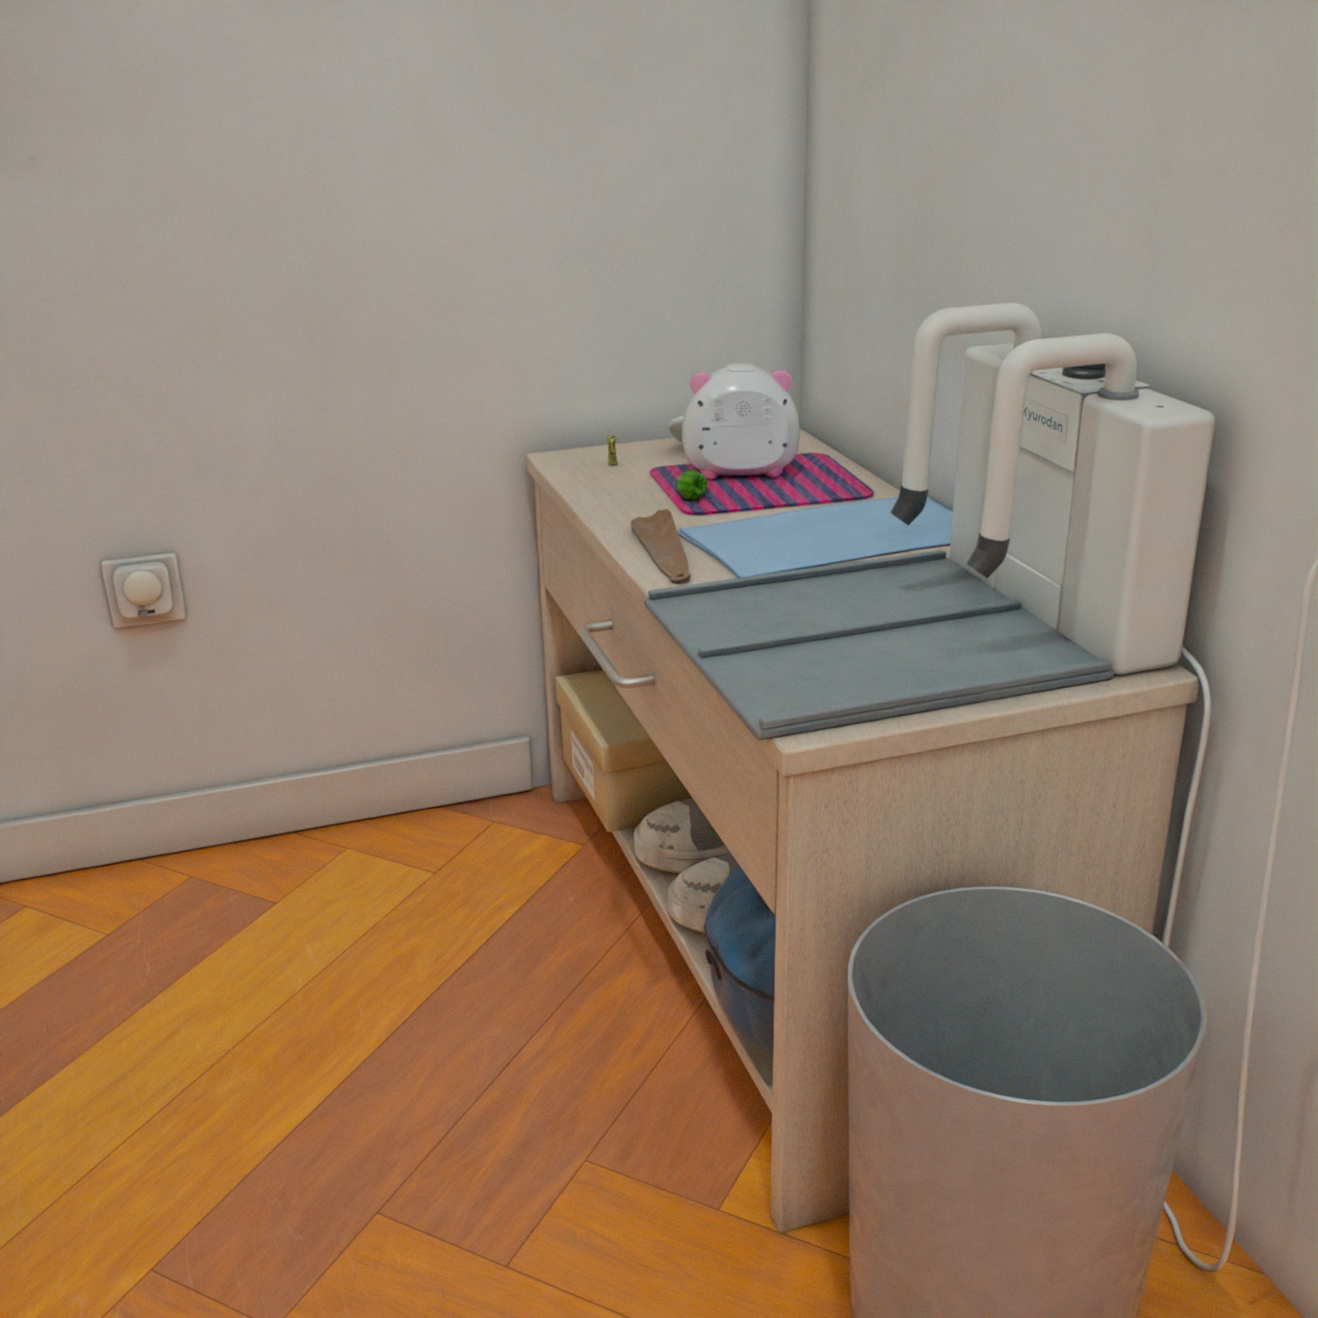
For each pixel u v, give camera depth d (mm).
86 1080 1395
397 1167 1281
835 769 1027
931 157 1403
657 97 1601
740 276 1715
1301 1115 1085
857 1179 1024
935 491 1497
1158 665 1103
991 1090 1157
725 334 1738
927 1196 945
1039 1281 943
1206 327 1057
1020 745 1073
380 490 1681
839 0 1541
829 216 1644
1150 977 1032
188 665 1692
